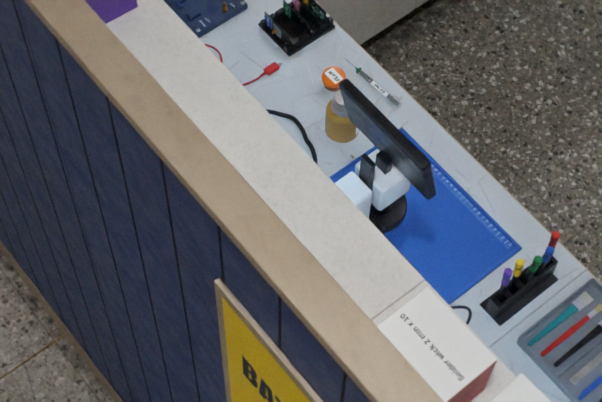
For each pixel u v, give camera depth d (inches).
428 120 84.04
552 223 118.78
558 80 127.50
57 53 52.86
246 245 45.23
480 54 129.09
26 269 108.65
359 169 68.38
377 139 66.26
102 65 49.33
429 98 126.12
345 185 67.57
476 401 52.12
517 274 73.72
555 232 73.95
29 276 109.81
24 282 114.79
